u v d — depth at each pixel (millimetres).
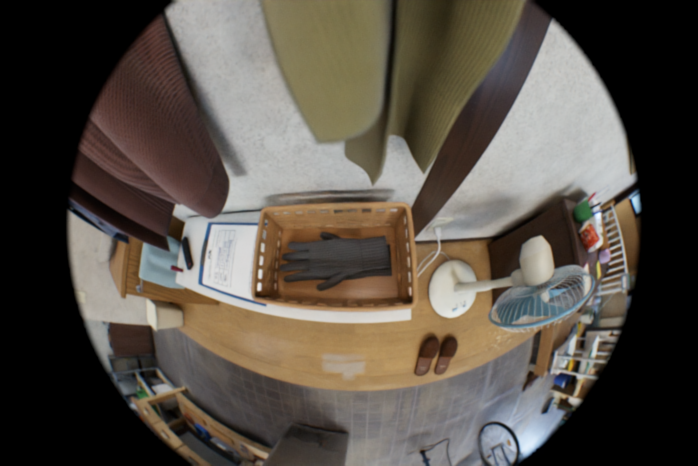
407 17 57
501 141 206
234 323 729
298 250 395
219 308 758
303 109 73
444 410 605
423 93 131
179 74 53
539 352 510
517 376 554
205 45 51
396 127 218
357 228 434
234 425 466
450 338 642
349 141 206
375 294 376
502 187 344
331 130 83
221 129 193
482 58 53
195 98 116
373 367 644
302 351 686
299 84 59
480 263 793
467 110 169
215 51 67
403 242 361
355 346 694
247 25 55
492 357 559
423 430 530
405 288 329
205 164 151
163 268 365
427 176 341
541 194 328
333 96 63
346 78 54
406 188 395
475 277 744
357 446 496
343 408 709
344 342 704
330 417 667
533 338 680
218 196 190
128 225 75
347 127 81
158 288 336
